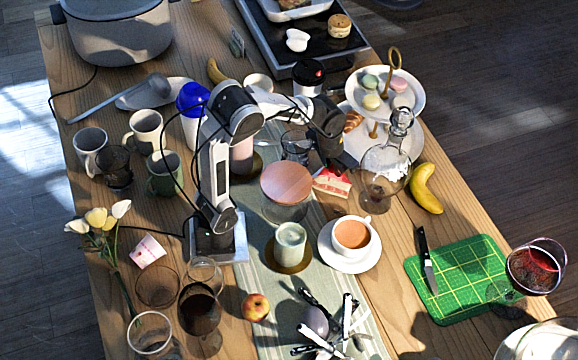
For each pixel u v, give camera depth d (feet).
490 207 7.591
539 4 10.245
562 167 8.049
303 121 3.575
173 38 5.617
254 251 4.261
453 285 4.160
